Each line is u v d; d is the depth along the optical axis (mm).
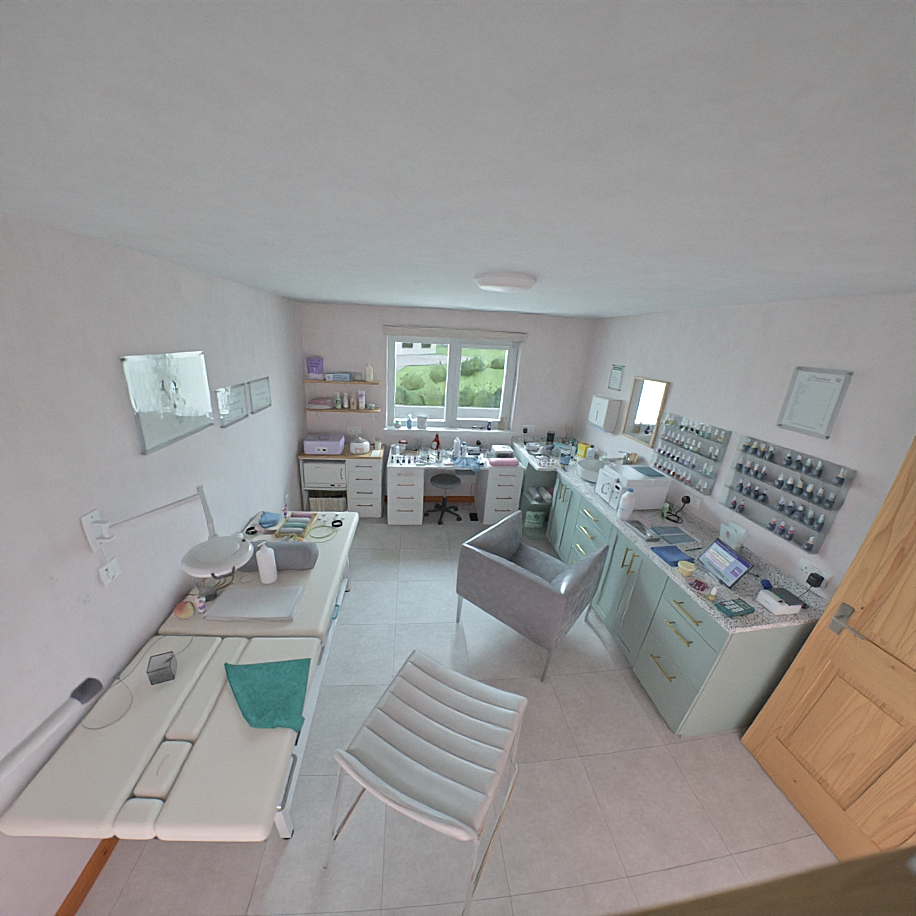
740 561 1569
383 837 1200
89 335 1105
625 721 1686
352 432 3746
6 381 849
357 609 2411
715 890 1032
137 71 361
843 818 1091
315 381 3361
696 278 1347
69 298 1020
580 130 466
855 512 1321
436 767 932
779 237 799
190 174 642
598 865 1121
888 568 1081
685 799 1327
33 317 912
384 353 3542
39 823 743
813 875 212
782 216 677
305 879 1058
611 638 2234
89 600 1108
